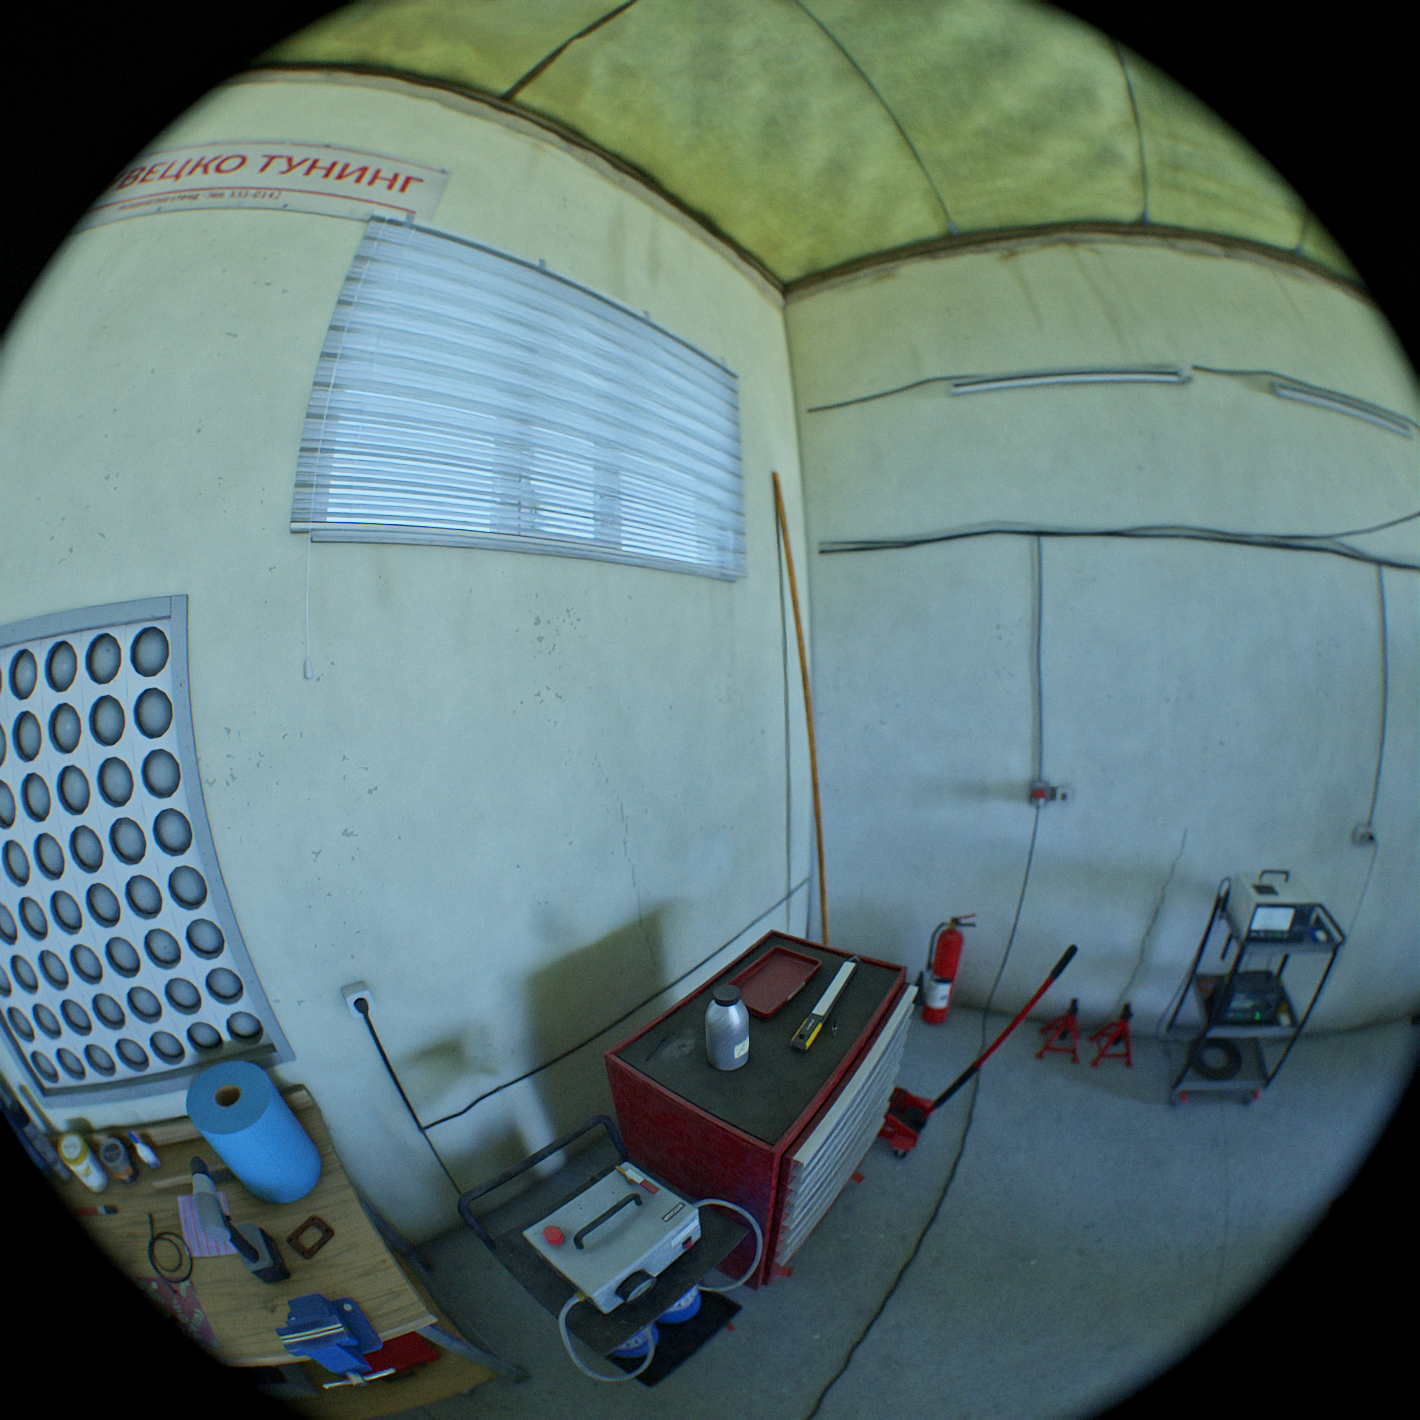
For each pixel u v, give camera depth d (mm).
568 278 1128
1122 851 1605
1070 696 1733
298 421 702
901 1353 441
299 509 756
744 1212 653
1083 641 1665
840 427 2223
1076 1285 421
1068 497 1592
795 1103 746
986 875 2051
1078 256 1129
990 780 2013
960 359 1741
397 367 837
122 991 397
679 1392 396
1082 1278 435
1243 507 1018
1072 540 1622
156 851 546
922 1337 481
